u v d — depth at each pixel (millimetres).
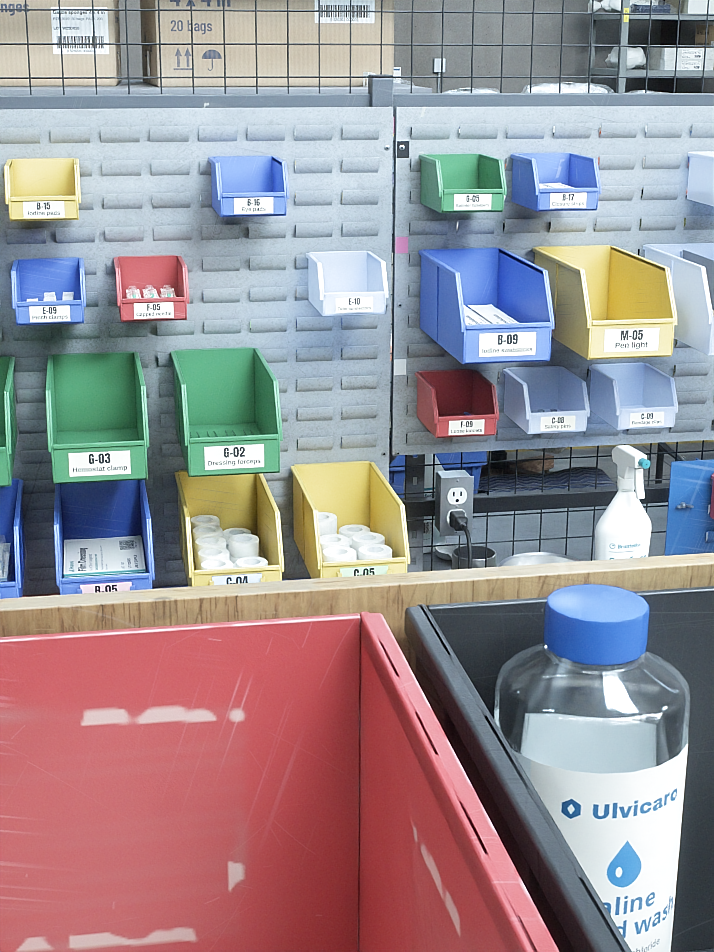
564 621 513
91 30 2369
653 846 520
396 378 2375
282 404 2351
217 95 2214
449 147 2279
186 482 2345
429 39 8622
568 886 375
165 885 567
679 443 6724
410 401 2391
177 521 2376
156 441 2330
